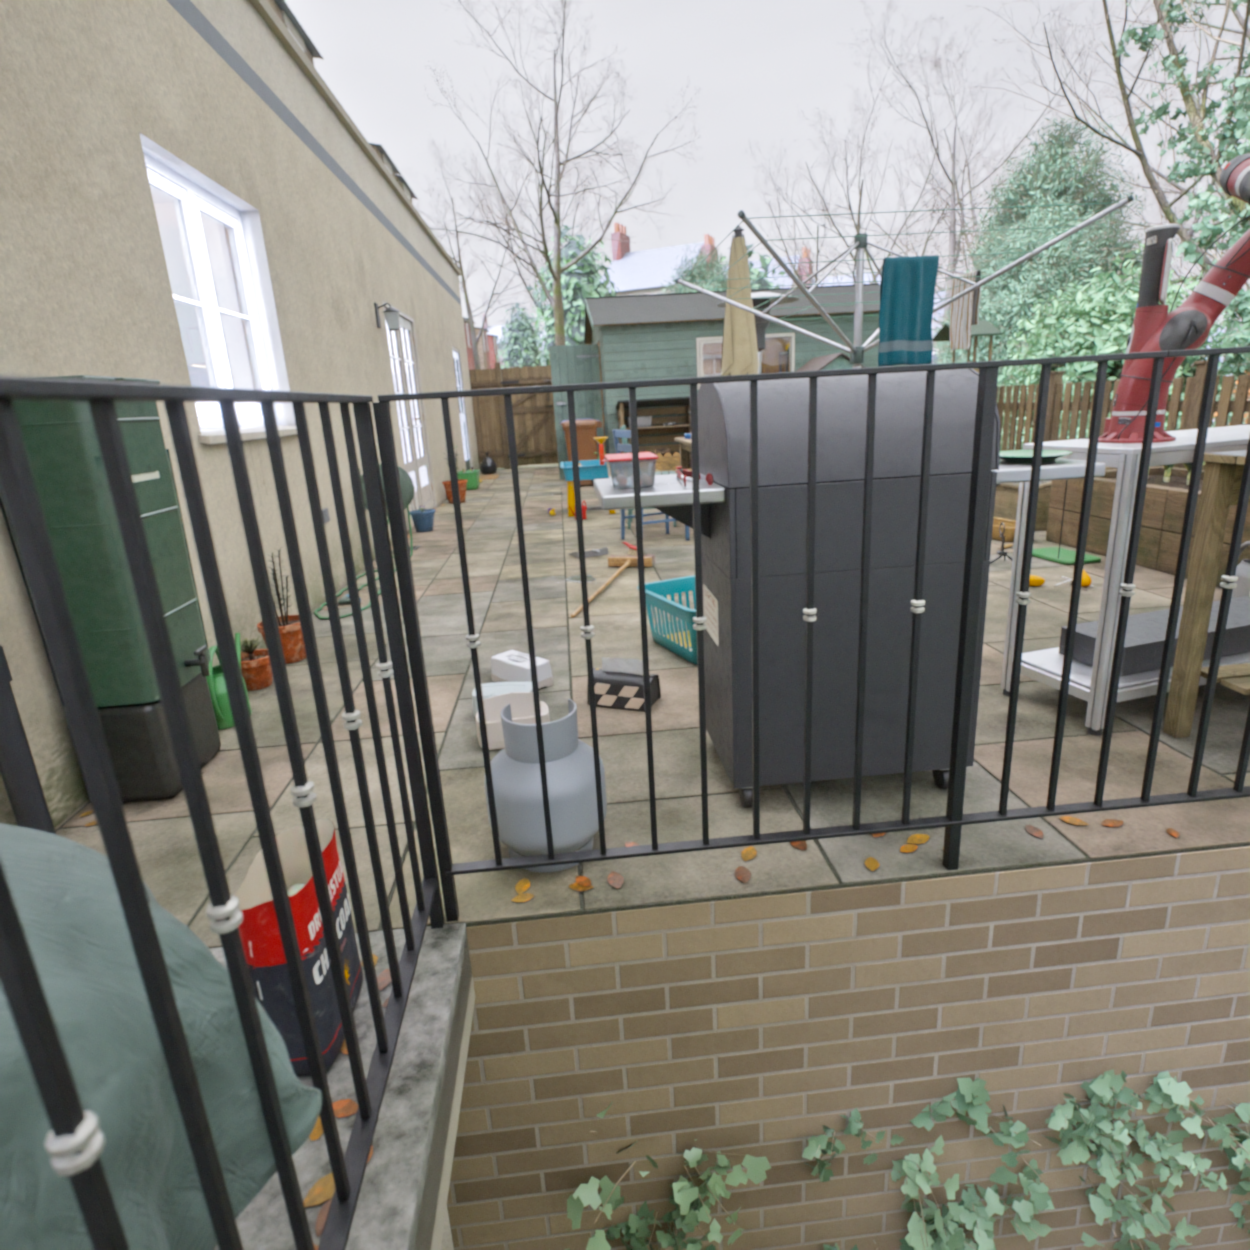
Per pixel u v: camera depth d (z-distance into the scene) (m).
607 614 3.994
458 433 11.346
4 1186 0.563
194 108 3.364
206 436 3.163
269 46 4.396
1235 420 4.583
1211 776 2.069
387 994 1.459
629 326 10.102
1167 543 4.141
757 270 24.235
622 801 2.118
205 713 2.484
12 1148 0.572
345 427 1.236
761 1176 1.756
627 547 5.793
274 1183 1.110
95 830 2.124
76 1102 0.482
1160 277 2.165
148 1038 0.666
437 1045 1.335
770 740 1.941
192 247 3.460
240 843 2.016
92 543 2.033
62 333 2.336
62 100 2.425
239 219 4.002
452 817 2.083
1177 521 4.061
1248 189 1.988
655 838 1.653
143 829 2.114
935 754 1.994
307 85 5.080
